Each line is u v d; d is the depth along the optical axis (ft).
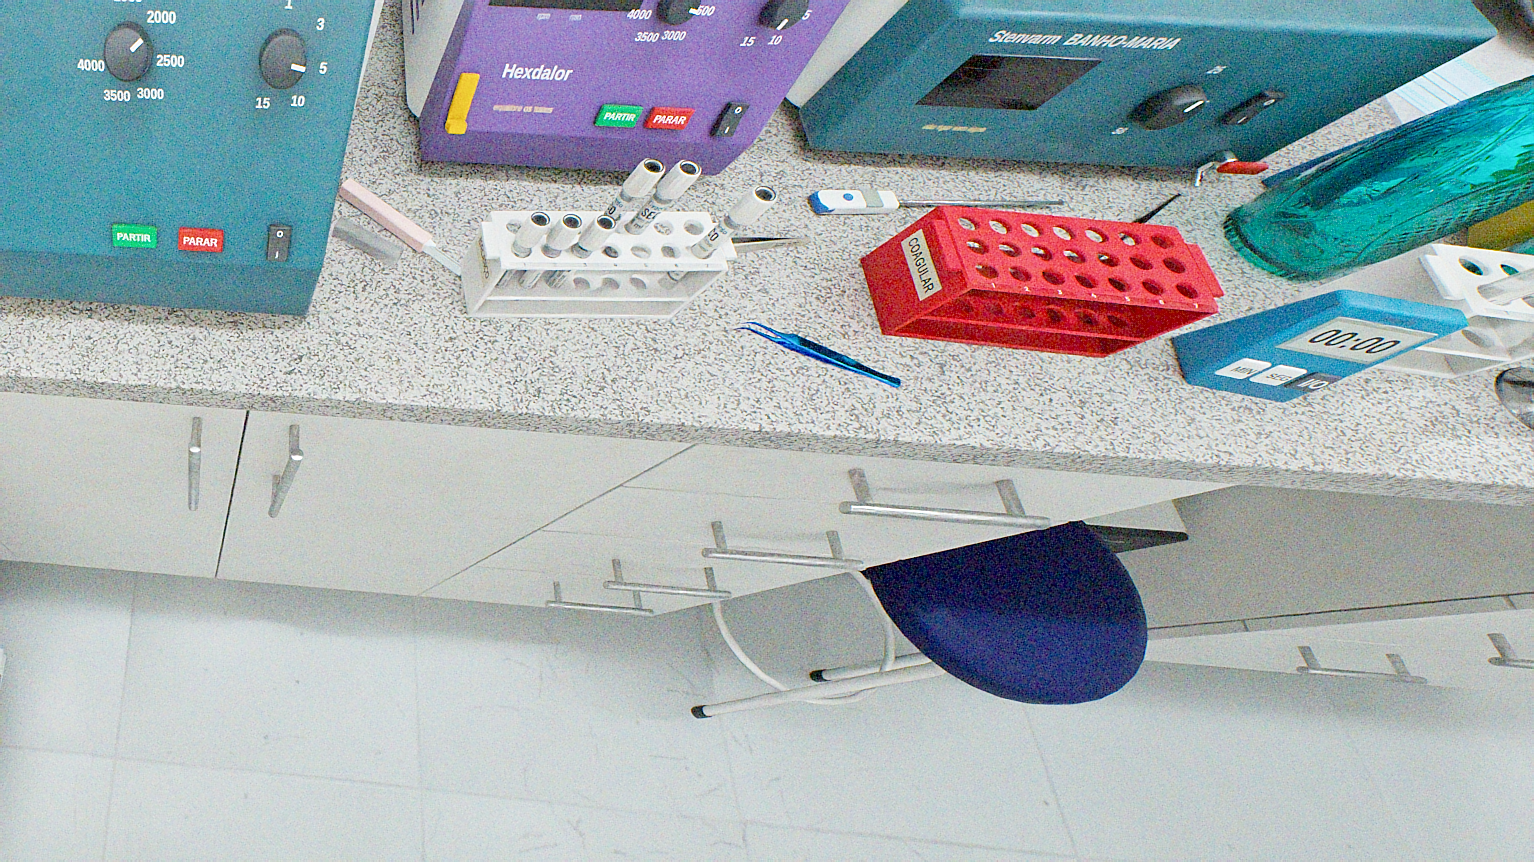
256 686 4.117
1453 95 1.802
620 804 3.836
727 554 2.261
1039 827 3.755
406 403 1.531
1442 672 3.381
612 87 1.524
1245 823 3.744
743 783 3.865
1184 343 1.526
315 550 3.195
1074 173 1.749
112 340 1.609
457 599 4.295
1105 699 4.000
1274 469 1.441
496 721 4.016
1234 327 1.452
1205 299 1.374
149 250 1.379
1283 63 1.431
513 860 3.741
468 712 4.038
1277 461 1.439
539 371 1.555
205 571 3.876
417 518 2.593
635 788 3.866
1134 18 1.383
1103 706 3.986
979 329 1.561
